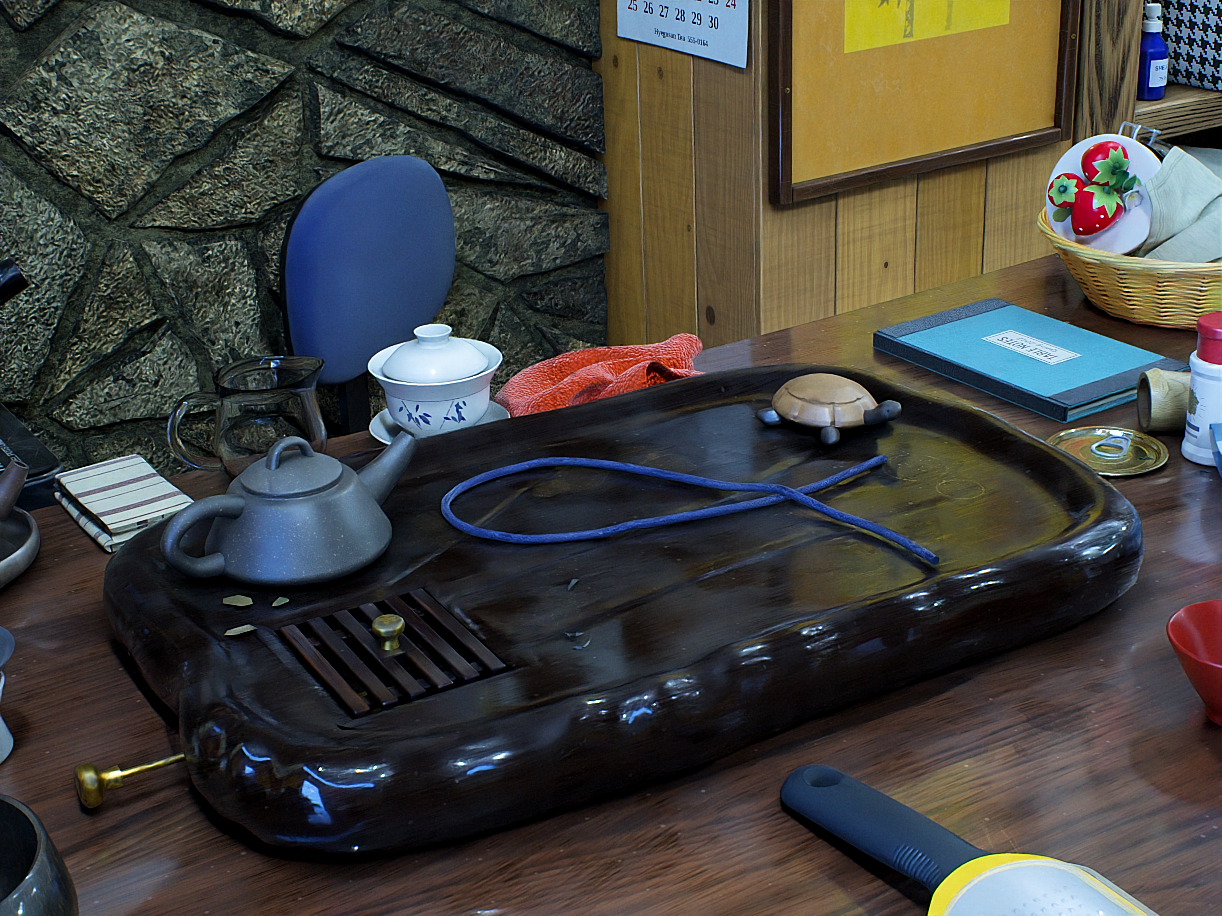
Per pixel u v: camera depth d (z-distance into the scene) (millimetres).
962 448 1188
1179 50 2349
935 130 2065
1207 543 1152
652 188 2140
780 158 1940
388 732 899
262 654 974
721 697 917
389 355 1342
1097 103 2199
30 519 1185
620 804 915
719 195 2034
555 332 2247
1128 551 1053
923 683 1011
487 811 871
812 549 1064
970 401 1378
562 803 893
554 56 2150
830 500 1123
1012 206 2183
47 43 1827
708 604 1008
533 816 892
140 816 920
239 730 883
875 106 2006
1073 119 2198
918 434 1211
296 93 1966
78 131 1849
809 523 1095
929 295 1602
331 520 1040
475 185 2143
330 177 1884
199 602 1030
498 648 976
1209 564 1126
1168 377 1299
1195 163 1552
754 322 2039
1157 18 2270
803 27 1919
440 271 2033
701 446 1206
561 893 852
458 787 864
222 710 897
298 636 992
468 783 865
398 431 1344
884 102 2012
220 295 1997
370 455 1179
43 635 1096
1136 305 1497
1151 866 855
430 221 1996
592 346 2284
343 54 1991
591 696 897
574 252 2225
